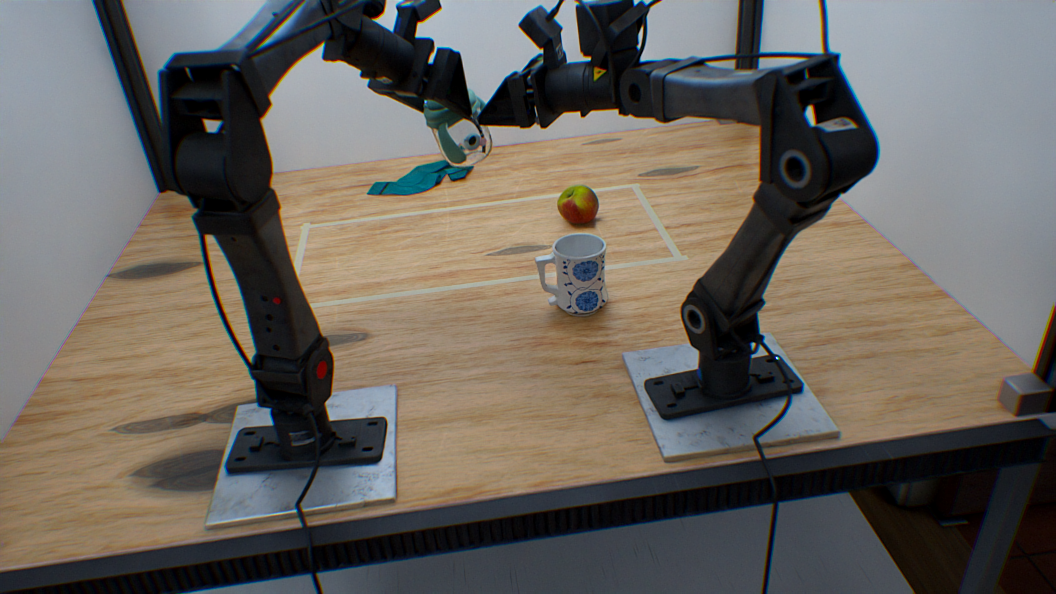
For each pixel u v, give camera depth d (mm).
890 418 977
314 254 1462
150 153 1719
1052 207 962
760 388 1012
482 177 1703
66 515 945
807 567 1449
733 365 975
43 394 1156
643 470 935
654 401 1010
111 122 1563
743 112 796
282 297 863
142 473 997
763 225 829
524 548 1536
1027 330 1034
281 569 897
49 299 1243
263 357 925
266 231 819
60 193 1322
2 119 1177
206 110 760
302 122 1765
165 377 1169
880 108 1312
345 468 961
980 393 1002
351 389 1110
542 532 916
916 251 1263
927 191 1213
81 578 866
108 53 1592
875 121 1333
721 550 1496
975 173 1096
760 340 984
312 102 1745
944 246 1188
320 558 893
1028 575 1662
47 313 1231
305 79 1717
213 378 1157
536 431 1007
